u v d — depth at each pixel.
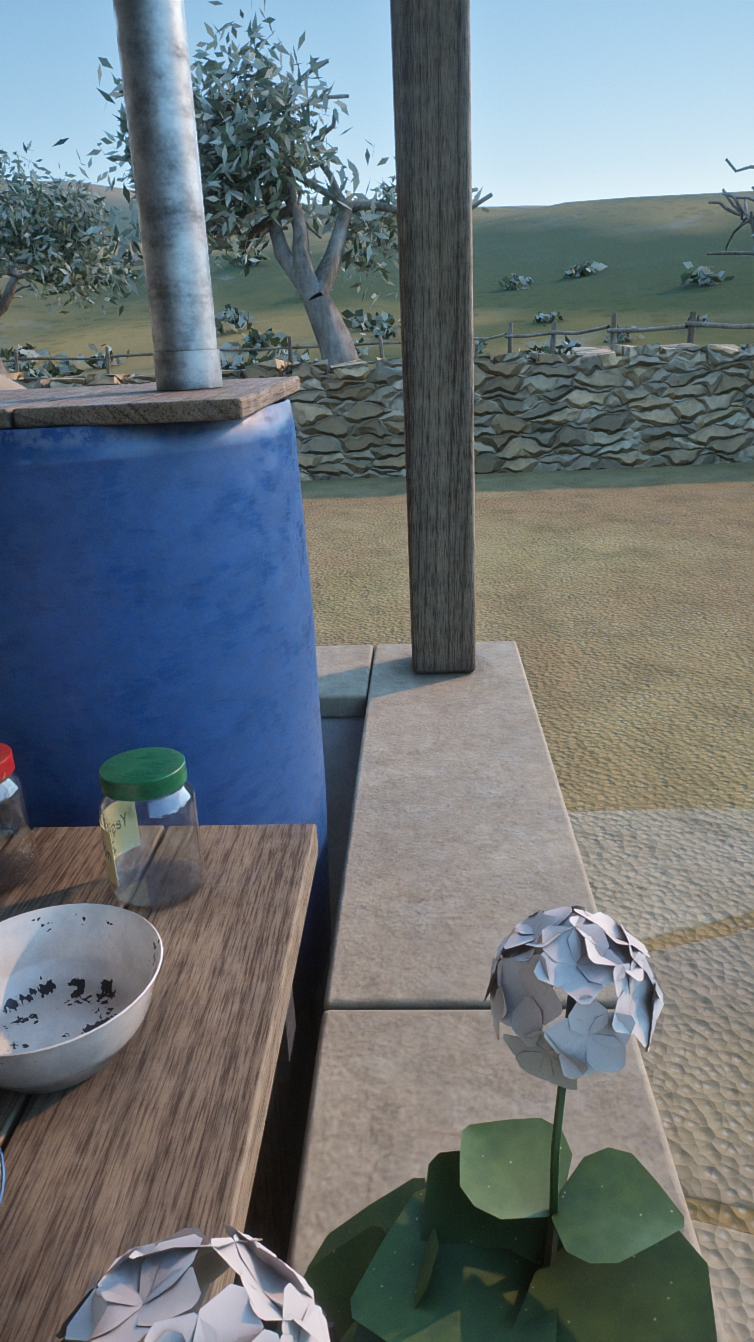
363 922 1.022
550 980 0.297
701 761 2.734
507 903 1.042
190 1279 0.179
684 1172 1.421
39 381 8.249
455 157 1.447
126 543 0.896
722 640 3.740
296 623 1.071
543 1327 0.298
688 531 5.662
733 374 7.908
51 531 0.879
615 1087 0.785
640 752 2.810
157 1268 0.186
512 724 1.509
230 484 0.944
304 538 1.110
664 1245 0.317
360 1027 0.867
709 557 5.030
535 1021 0.298
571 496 6.991
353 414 8.174
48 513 0.874
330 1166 0.724
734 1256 1.291
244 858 0.856
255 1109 0.578
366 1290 0.322
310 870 0.858
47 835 0.914
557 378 7.950
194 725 0.977
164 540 0.910
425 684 1.697
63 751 0.951
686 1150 1.458
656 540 5.475
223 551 0.952
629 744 2.867
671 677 3.383
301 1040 1.211
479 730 1.492
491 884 1.079
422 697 1.638
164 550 0.913
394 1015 0.880
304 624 1.097
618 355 8.178
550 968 0.300
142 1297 0.182
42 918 0.690
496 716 1.543
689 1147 1.463
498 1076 0.803
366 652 1.883
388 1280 0.324
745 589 4.414
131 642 0.924
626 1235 0.304
